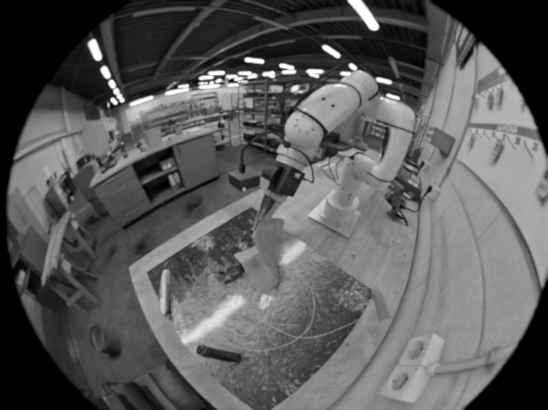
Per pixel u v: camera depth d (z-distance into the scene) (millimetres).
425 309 227
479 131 158
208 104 8472
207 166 2089
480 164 176
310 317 341
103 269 1018
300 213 629
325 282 417
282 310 355
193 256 451
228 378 202
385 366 179
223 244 497
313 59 6862
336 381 200
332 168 967
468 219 220
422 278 340
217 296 368
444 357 67
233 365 233
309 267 453
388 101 238
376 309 345
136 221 1631
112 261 1136
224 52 5902
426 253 409
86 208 1746
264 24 2607
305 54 6753
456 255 223
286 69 12737
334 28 2494
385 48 2797
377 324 310
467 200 248
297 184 339
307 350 274
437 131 469
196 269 420
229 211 616
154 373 306
